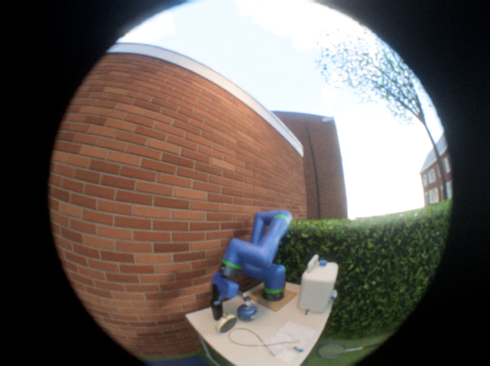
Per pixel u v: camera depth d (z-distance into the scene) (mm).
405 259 272
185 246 606
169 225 561
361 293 451
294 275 888
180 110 637
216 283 501
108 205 316
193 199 695
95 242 214
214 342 230
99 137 248
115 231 327
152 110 488
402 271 263
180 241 595
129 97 342
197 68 686
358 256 614
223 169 889
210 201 782
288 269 942
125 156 396
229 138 957
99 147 262
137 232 421
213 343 222
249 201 1050
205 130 790
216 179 830
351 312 446
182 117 652
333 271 505
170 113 585
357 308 405
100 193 282
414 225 282
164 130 565
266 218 901
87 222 198
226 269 493
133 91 349
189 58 600
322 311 387
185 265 578
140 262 392
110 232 303
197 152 740
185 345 306
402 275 245
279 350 186
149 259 435
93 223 230
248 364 113
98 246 224
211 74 811
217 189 829
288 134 1946
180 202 627
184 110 660
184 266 572
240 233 932
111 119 286
